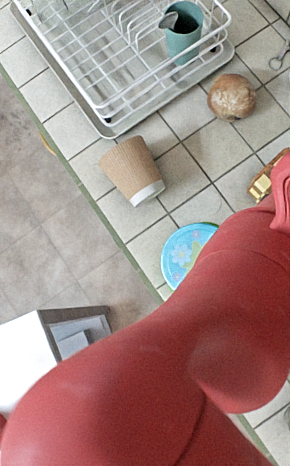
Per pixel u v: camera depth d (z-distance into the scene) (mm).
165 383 116
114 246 1743
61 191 1800
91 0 909
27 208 1804
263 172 723
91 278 1732
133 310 1696
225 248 221
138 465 101
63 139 869
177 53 791
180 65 835
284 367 174
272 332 171
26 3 926
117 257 1735
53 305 1730
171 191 830
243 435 132
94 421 103
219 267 200
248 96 791
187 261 730
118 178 767
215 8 882
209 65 859
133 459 101
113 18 837
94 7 806
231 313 161
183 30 815
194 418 115
